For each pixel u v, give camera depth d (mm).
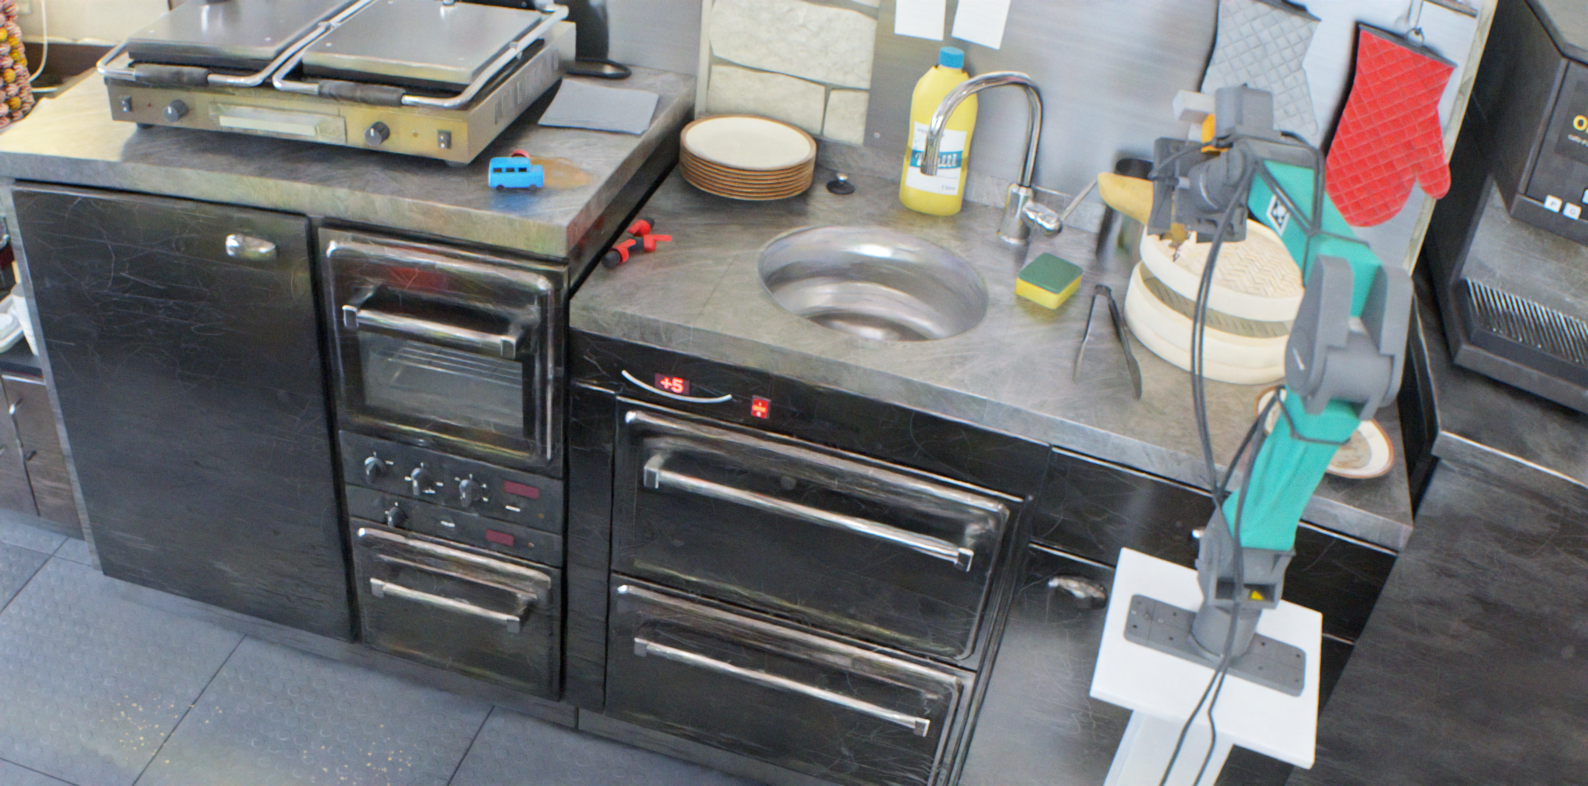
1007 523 1824
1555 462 1617
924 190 2004
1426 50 1552
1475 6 1507
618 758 2513
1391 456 1633
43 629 2742
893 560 1940
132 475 2417
